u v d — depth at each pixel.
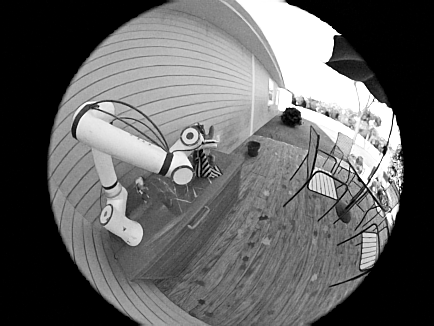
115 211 0.236
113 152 0.146
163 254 0.337
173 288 0.388
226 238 0.852
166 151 0.254
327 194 0.667
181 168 0.279
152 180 0.657
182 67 0.599
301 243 0.683
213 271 0.589
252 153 1.879
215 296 0.380
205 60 0.727
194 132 0.352
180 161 0.293
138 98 0.462
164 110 0.708
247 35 0.619
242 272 0.573
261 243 0.781
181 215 0.461
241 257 0.692
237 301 0.331
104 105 0.124
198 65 0.710
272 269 0.551
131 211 0.437
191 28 0.283
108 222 0.178
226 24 0.360
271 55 1.303
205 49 0.618
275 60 1.541
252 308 0.245
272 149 2.184
